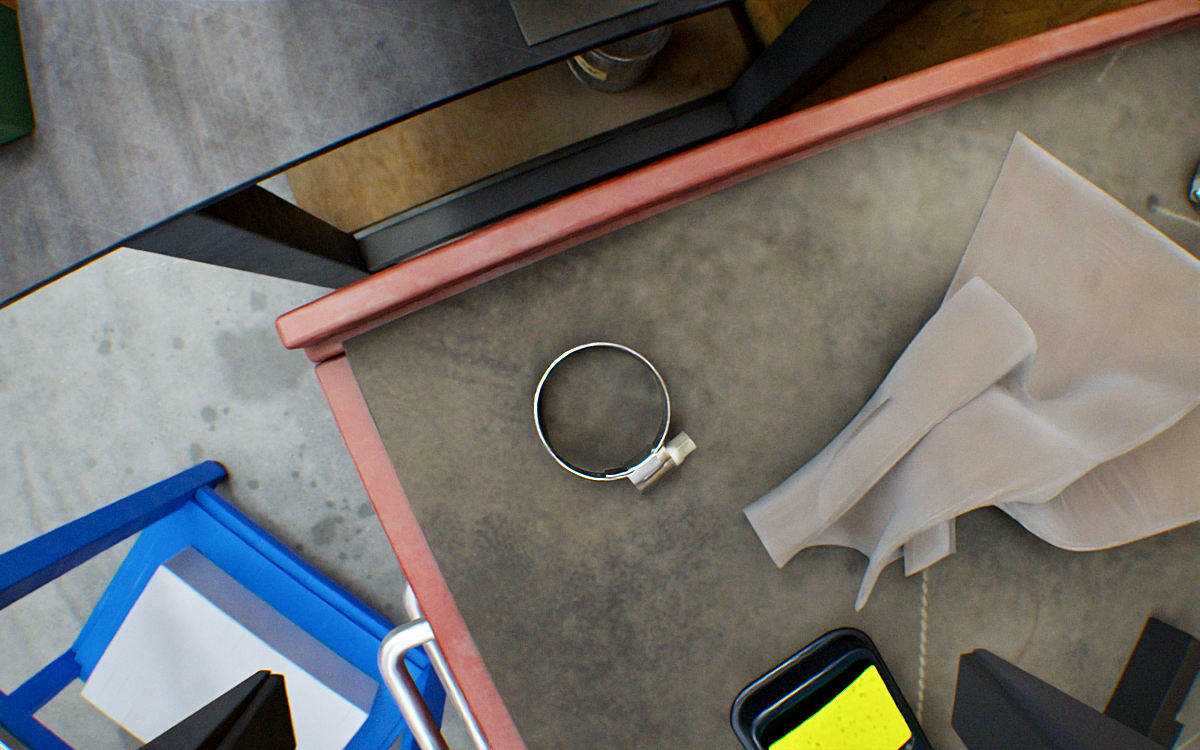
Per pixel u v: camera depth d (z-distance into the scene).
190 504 1.009
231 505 1.055
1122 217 0.299
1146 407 0.264
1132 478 0.294
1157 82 0.301
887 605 0.299
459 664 0.284
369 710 0.967
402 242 0.946
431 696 0.972
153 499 0.899
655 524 0.285
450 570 0.277
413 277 0.248
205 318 1.138
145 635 0.914
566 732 0.286
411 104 0.314
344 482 1.179
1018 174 0.293
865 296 0.290
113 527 0.779
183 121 0.302
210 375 1.145
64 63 0.293
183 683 0.924
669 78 0.954
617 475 0.268
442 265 0.249
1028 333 0.260
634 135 0.971
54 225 0.298
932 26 0.635
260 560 1.025
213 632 0.925
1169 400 0.268
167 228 0.411
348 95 0.310
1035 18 0.512
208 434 1.149
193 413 1.145
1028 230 0.295
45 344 1.107
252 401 1.155
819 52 0.700
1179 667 0.289
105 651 1.004
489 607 0.280
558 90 0.939
